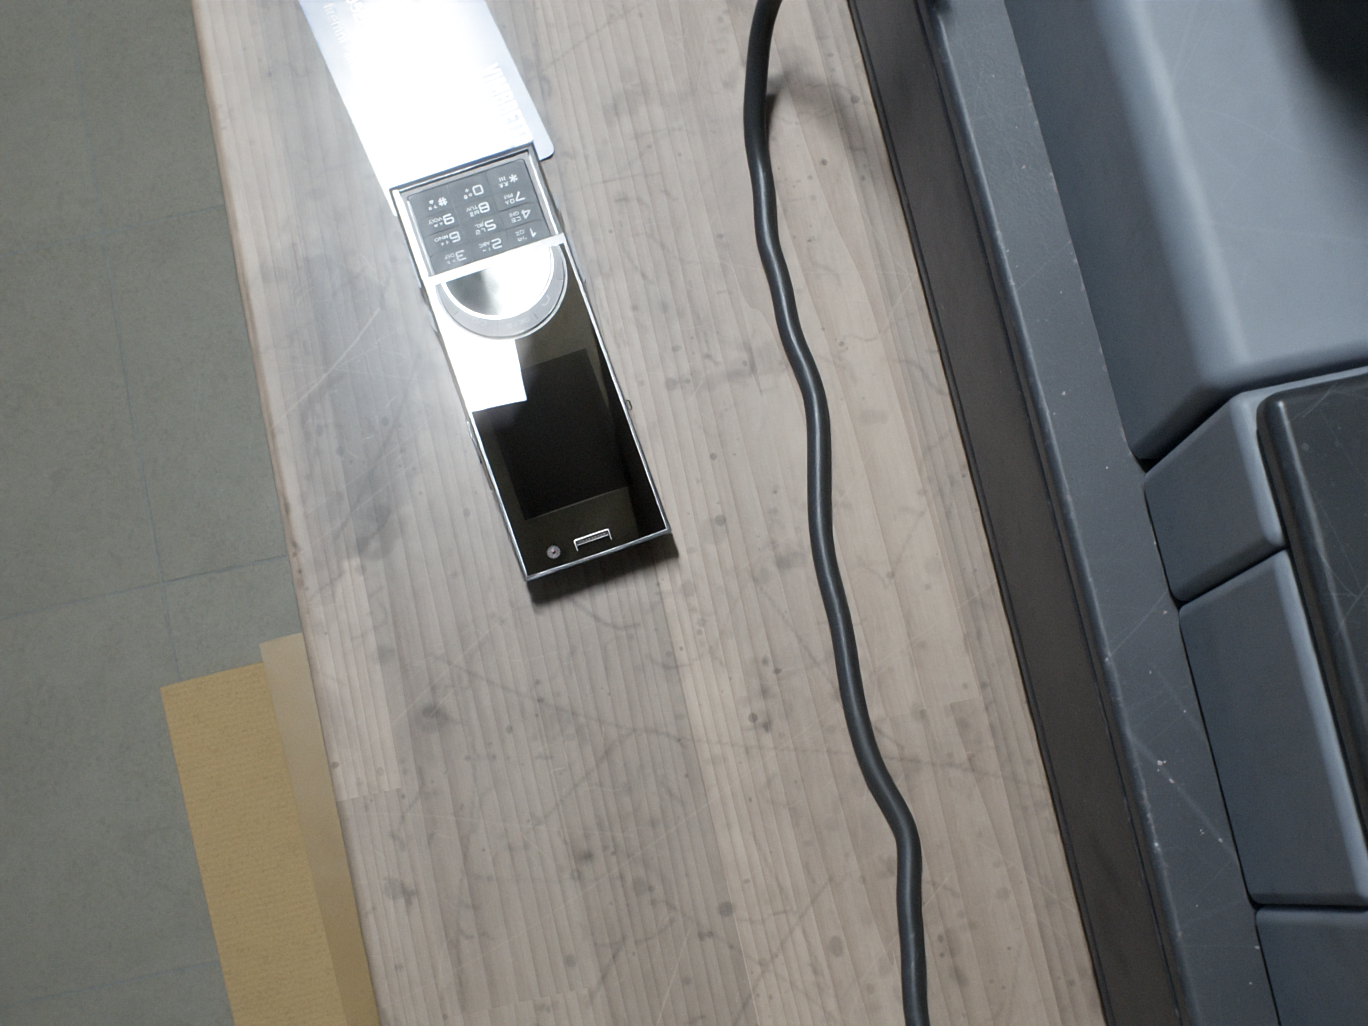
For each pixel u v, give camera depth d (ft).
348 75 1.974
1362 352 1.319
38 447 4.989
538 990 1.818
